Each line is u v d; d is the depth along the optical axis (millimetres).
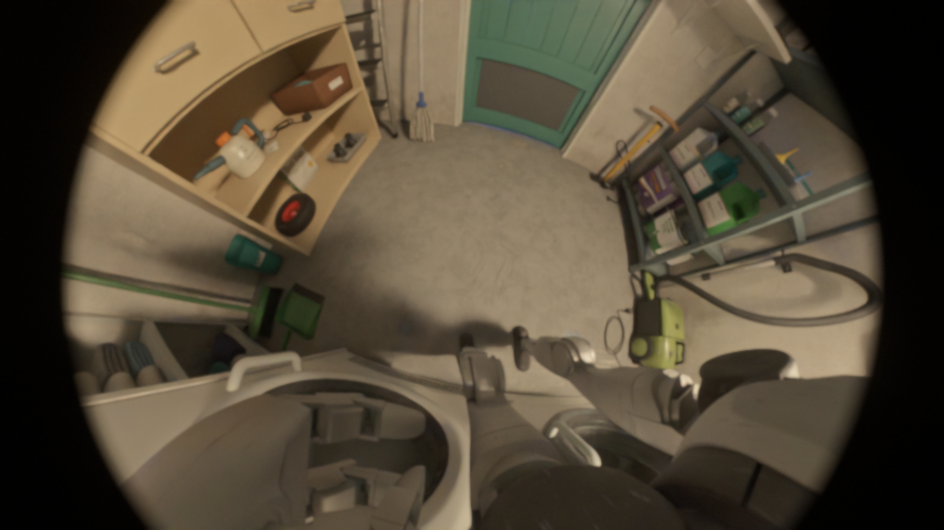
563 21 311
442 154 899
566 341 345
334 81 385
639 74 359
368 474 67
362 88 513
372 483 62
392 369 572
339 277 661
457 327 668
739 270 310
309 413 51
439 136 947
